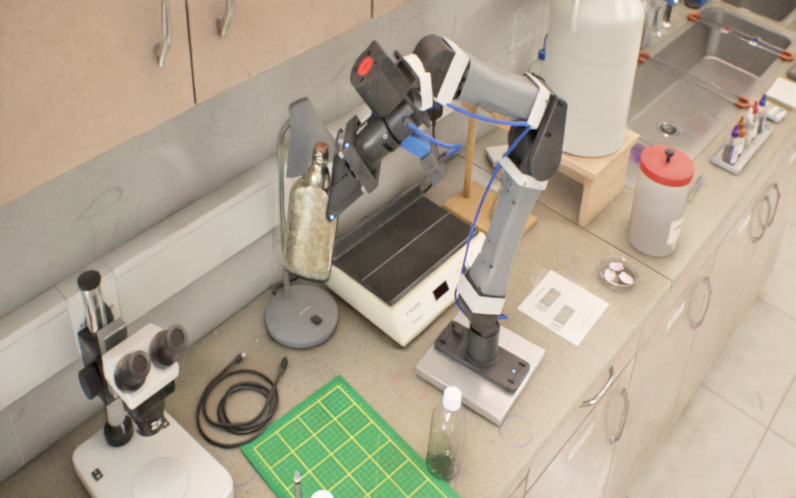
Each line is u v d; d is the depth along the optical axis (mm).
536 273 1767
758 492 2543
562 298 1709
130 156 1308
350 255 1674
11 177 814
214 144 1444
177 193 1415
